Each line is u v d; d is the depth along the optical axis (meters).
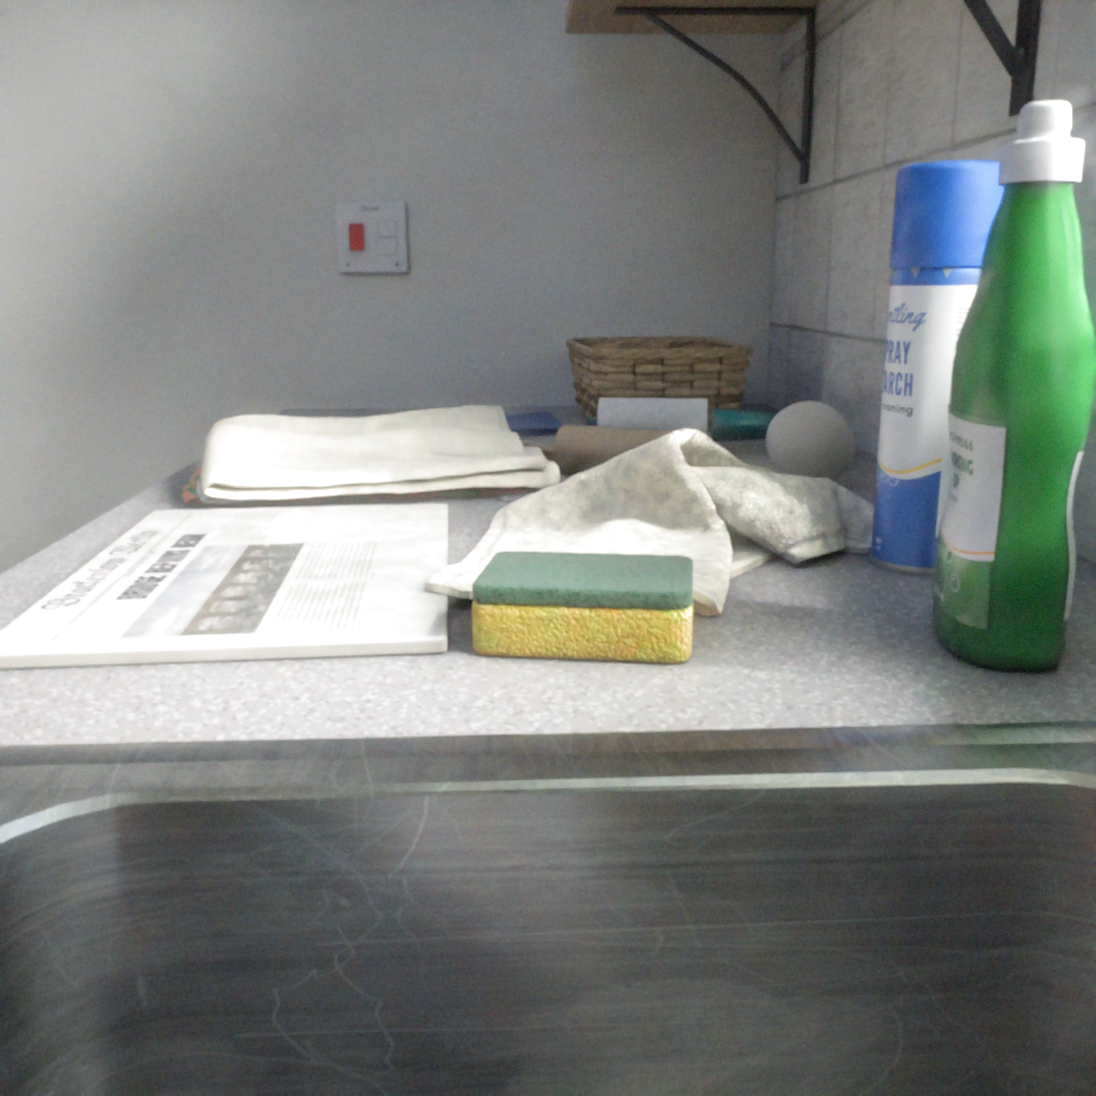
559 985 0.356
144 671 0.451
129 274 1.325
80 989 0.338
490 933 0.352
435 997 0.355
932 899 0.356
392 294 1.343
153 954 0.347
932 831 0.351
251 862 0.344
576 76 1.290
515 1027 0.358
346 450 0.839
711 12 1.149
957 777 0.350
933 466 0.573
